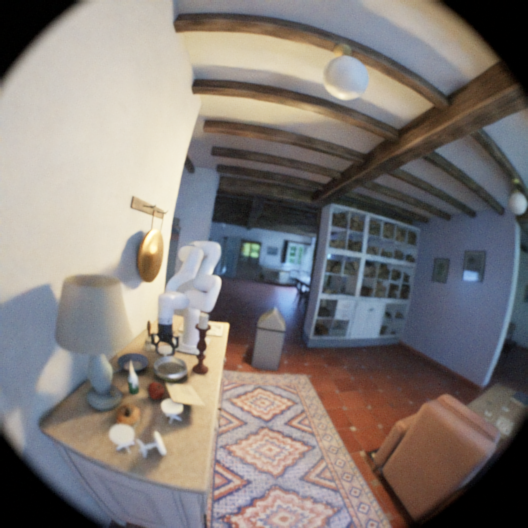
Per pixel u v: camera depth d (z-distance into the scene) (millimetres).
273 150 2138
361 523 390
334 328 3378
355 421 1432
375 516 412
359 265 3257
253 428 1348
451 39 299
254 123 1635
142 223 939
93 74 310
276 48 764
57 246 393
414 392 1758
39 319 320
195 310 989
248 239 10073
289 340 3459
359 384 2100
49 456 186
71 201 423
